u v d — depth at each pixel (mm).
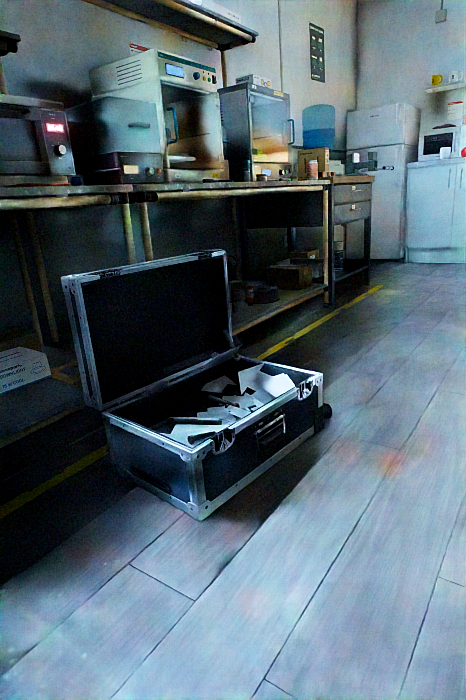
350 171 3158
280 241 3816
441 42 4194
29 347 1681
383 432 1387
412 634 755
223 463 1089
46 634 804
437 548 930
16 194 1168
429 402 1557
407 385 1702
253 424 1156
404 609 801
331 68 4196
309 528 1012
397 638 751
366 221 3383
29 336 1676
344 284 3627
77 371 1546
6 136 1533
